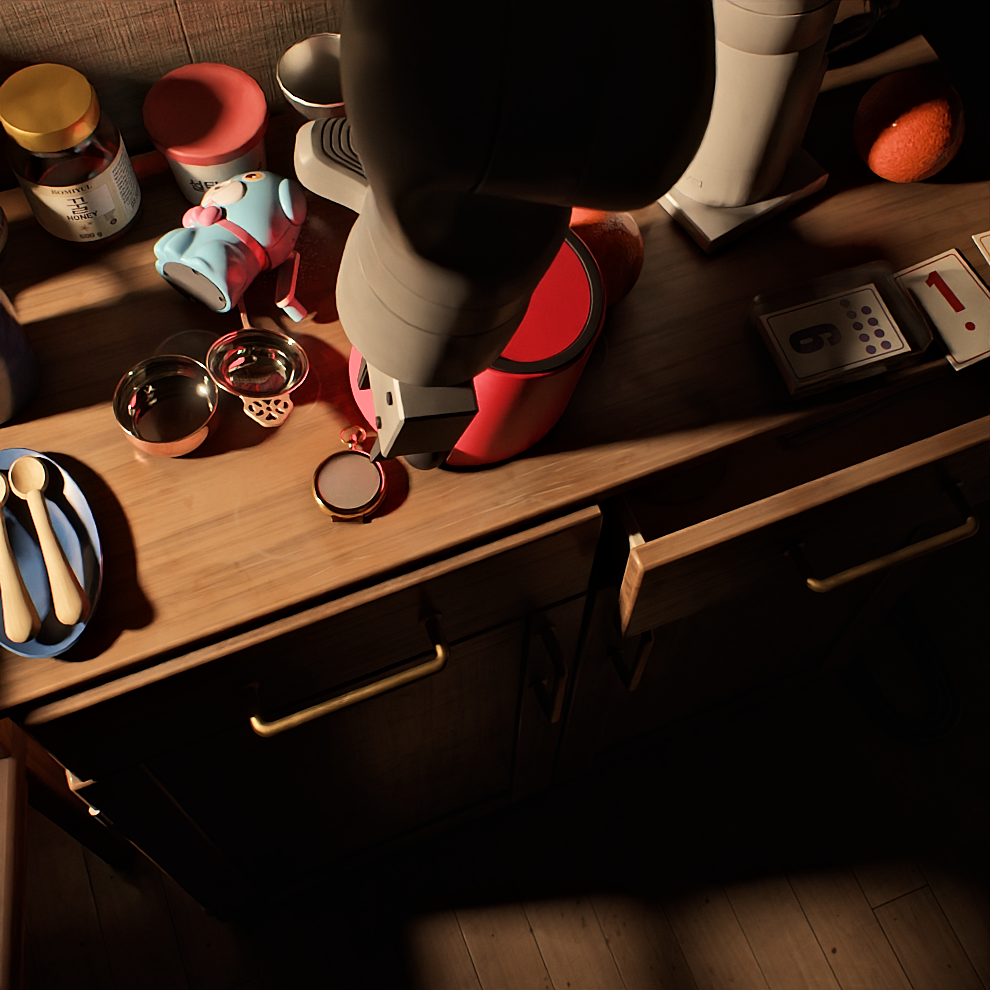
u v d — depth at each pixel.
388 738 1.075
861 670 1.604
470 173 0.345
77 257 0.895
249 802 1.073
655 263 0.905
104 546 0.794
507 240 0.415
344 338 0.869
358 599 0.793
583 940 1.454
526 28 0.324
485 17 0.322
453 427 0.543
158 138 0.854
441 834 1.505
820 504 0.834
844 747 1.564
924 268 0.905
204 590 0.782
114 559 0.790
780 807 1.529
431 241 0.398
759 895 1.482
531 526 0.819
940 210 0.931
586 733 1.311
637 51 0.331
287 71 0.901
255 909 1.391
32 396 0.834
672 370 0.864
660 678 1.263
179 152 0.849
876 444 0.980
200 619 0.773
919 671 1.612
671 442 0.838
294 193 0.847
